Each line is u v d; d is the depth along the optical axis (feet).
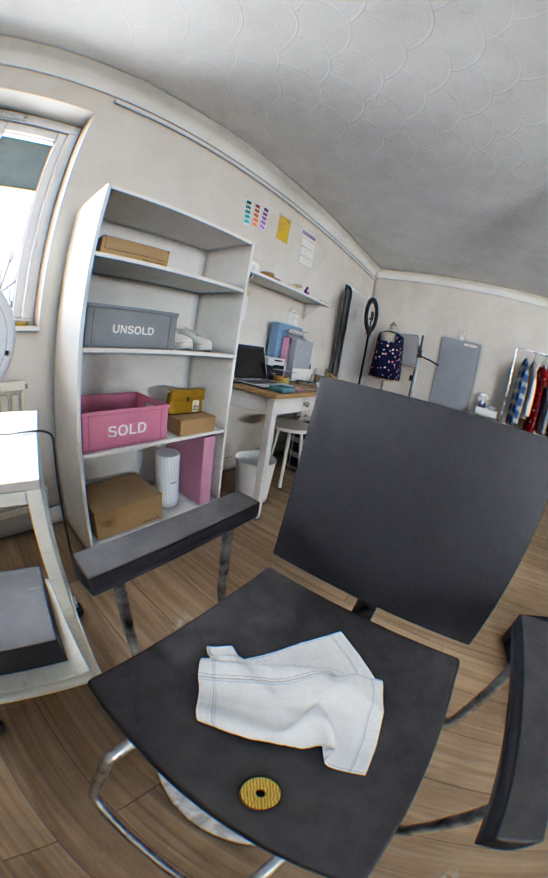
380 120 2.967
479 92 1.605
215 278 4.901
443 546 1.422
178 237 4.170
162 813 0.834
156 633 2.726
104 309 2.936
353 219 7.260
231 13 1.063
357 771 0.690
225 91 2.673
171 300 4.761
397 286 11.379
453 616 1.353
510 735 0.449
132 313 3.248
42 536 1.154
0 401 2.773
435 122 2.597
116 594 1.198
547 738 0.345
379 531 1.632
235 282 4.648
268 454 5.215
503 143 2.376
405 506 1.553
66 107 1.887
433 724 0.895
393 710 1.017
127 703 0.889
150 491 4.485
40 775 0.724
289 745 0.813
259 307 6.723
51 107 1.762
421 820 0.769
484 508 1.313
